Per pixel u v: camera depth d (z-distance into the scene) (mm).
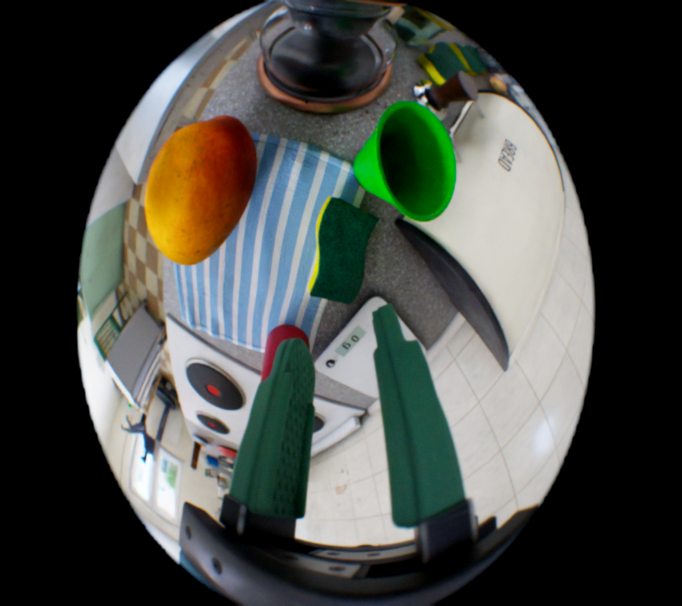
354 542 236
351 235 184
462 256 130
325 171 166
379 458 352
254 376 316
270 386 60
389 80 97
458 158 120
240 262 202
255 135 126
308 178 166
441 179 104
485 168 97
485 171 98
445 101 87
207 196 80
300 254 213
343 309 267
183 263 113
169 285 187
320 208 188
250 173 106
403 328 284
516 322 107
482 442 168
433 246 149
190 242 95
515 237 88
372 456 373
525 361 143
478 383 229
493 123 65
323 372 309
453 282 165
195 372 282
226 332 253
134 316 725
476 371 243
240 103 96
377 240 219
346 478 399
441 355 335
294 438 56
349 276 210
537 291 86
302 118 128
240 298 228
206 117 88
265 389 59
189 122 251
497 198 94
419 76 89
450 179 95
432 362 351
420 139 98
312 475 525
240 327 253
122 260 567
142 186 424
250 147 95
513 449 99
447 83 59
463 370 271
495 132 68
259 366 305
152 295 942
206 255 128
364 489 332
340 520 318
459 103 100
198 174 65
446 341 333
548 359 88
